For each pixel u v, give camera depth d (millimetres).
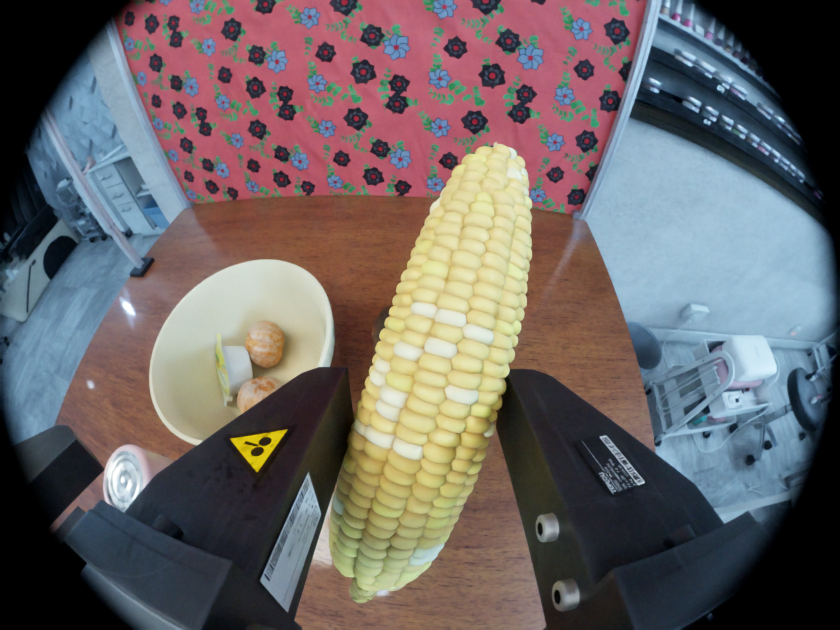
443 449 75
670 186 664
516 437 77
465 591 248
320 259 553
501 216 84
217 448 57
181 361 324
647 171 651
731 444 941
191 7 276
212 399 346
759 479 777
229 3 292
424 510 74
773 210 559
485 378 79
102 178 1360
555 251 566
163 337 302
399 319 87
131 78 363
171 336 315
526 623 215
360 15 347
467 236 82
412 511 74
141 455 143
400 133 546
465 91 457
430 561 84
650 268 953
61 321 1438
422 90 465
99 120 1356
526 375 90
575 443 59
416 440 74
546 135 502
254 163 615
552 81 408
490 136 528
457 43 382
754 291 902
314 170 632
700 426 901
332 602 237
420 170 615
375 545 73
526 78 415
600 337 446
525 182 94
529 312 477
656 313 1168
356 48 400
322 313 342
